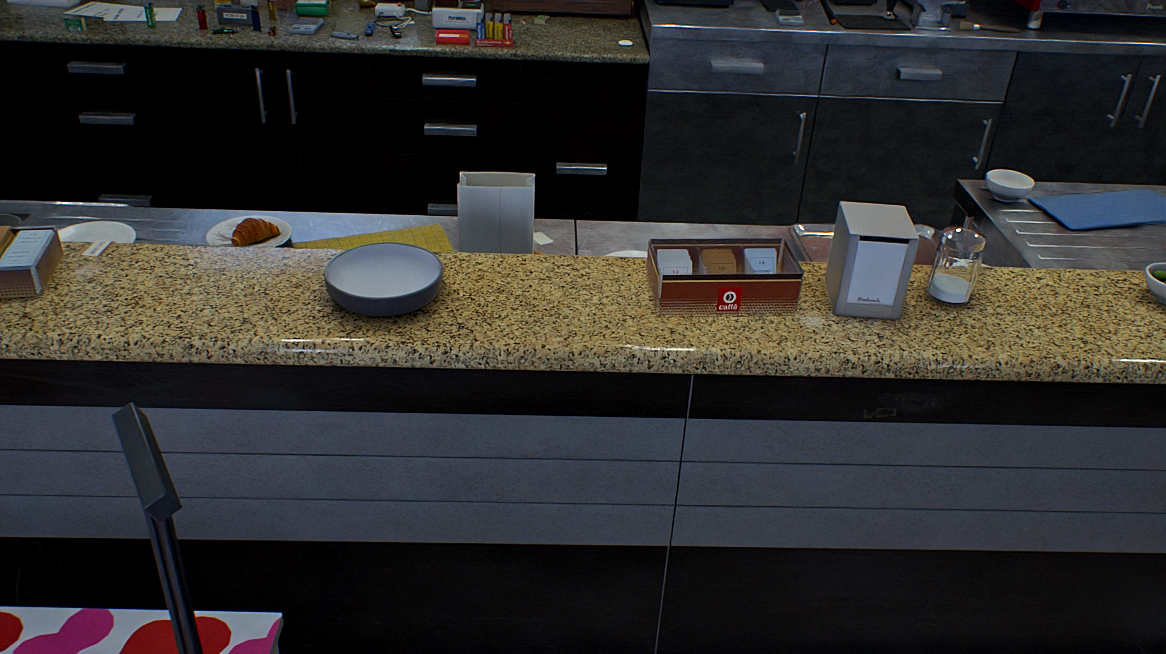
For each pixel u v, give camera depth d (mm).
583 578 1661
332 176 3210
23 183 3195
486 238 1773
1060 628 1757
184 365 1388
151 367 1388
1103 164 3313
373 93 3069
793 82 3137
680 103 3163
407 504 1547
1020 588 1701
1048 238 1872
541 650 1752
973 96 3176
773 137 3232
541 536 1590
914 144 3257
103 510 1537
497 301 1470
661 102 3160
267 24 3106
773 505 1568
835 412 1461
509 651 1751
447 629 1718
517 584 1665
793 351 1393
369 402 1430
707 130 3213
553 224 2054
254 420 1454
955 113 3205
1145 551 1642
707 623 1727
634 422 1474
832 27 3071
